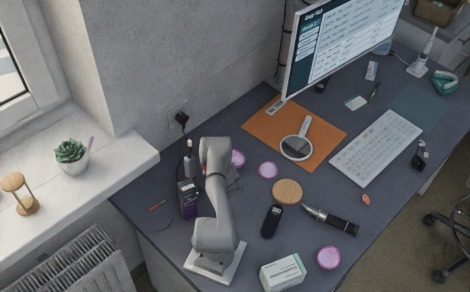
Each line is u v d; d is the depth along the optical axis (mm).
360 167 1500
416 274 2071
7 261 1061
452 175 2456
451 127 1662
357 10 1299
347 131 1621
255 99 1702
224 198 851
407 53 1934
